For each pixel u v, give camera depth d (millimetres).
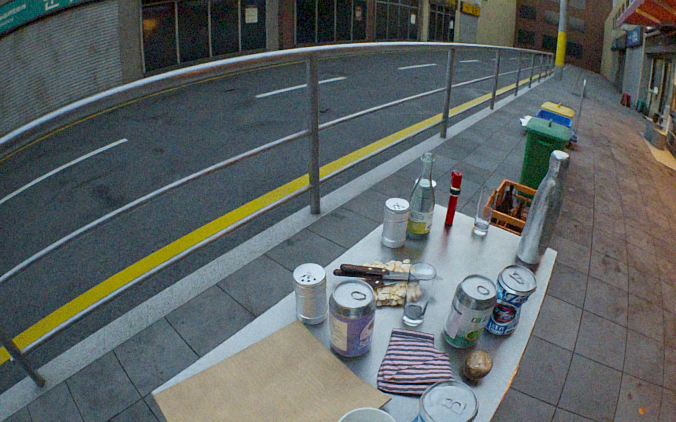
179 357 1113
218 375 445
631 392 852
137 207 1101
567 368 1048
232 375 449
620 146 3701
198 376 437
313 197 1948
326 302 561
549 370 1058
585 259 1633
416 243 760
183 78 1061
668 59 4908
